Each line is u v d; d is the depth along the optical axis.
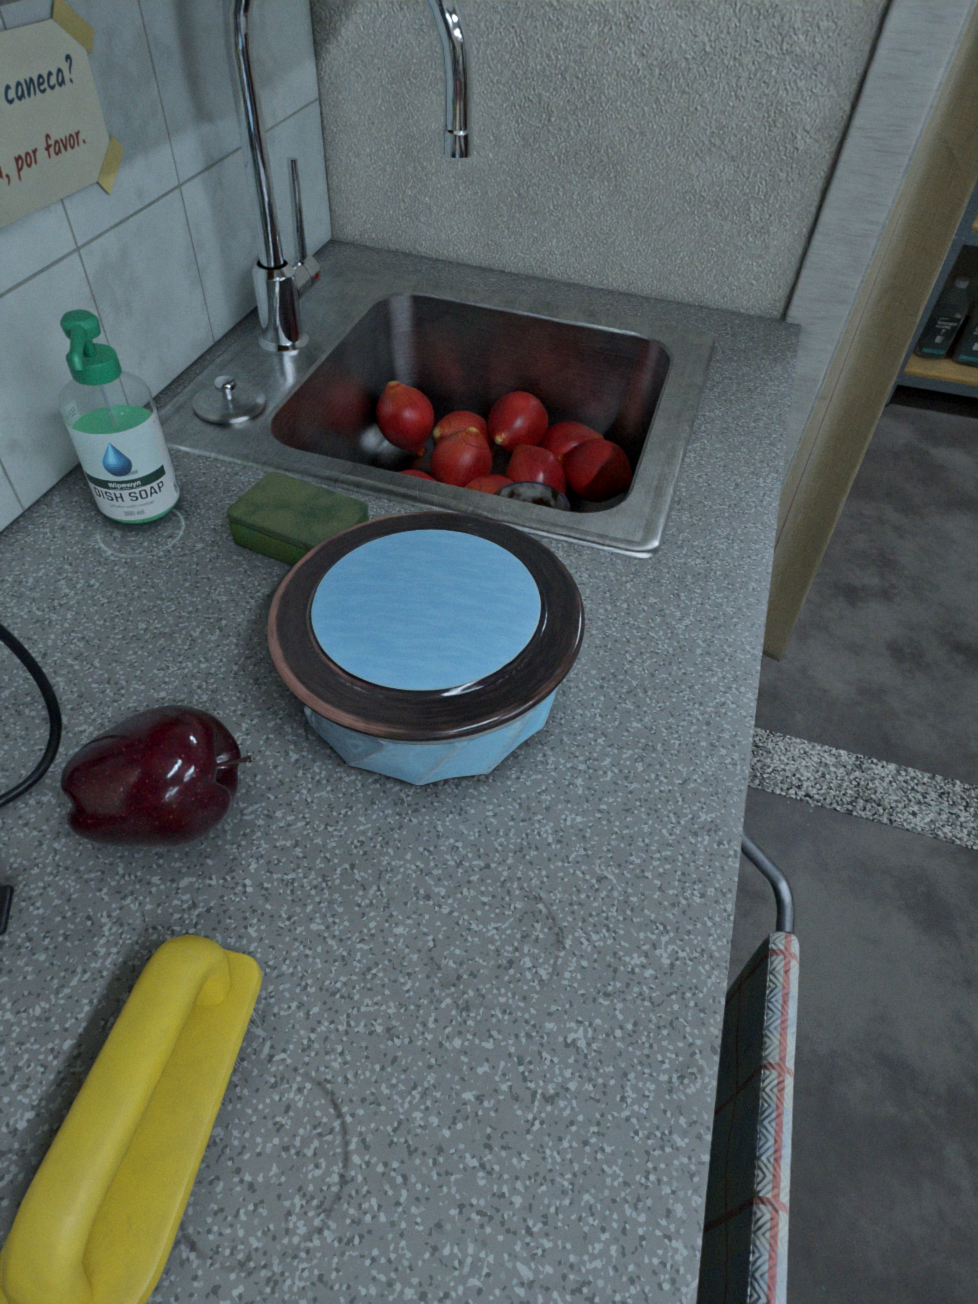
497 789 0.519
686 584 0.655
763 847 1.514
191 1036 0.380
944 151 1.083
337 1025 0.421
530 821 0.504
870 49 0.790
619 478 0.920
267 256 0.803
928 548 2.113
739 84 0.836
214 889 0.467
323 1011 0.425
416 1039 0.418
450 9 0.622
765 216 0.909
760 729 1.693
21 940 0.444
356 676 0.474
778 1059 0.505
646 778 0.529
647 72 0.852
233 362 0.848
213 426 0.770
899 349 1.229
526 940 0.454
